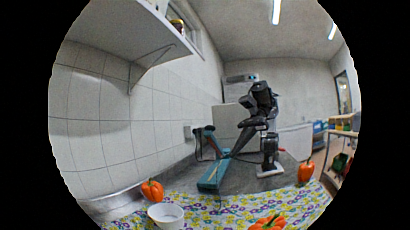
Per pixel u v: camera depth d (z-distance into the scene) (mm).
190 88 1044
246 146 929
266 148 522
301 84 2634
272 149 507
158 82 636
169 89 737
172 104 756
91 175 192
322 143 1960
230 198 356
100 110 295
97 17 114
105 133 306
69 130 151
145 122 517
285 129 2182
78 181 114
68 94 152
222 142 988
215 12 1444
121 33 243
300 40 1776
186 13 1192
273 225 103
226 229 186
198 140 1089
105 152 288
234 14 1472
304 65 2581
